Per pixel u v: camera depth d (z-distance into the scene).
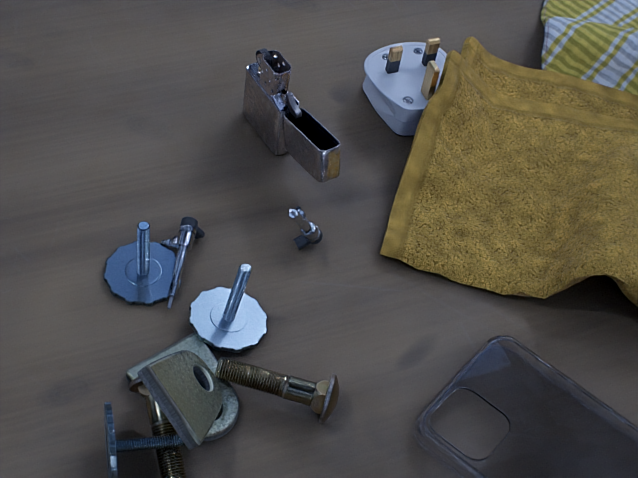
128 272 0.582
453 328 0.588
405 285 0.601
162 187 0.621
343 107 0.671
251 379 0.539
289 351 0.569
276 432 0.542
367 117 0.668
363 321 0.584
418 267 0.604
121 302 0.575
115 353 0.558
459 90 0.650
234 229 0.610
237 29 0.699
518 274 0.602
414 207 0.621
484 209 0.627
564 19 0.703
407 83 0.657
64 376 0.547
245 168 0.635
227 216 0.614
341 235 0.615
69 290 0.576
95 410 0.539
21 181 0.613
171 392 0.499
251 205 0.620
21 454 0.522
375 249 0.612
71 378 0.547
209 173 0.630
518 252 0.611
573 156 0.652
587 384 0.577
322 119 0.663
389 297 0.595
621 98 0.688
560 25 0.699
